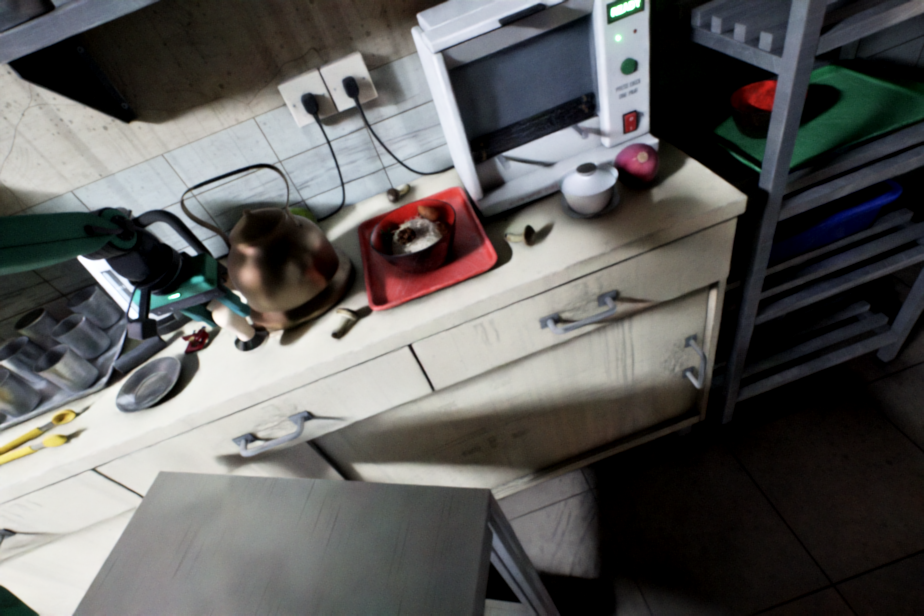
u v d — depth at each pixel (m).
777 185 0.819
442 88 0.774
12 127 0.878
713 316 1.006
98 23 0.643
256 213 0.825
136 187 0.997
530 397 1.072
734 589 1.133
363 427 0.996
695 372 1.171
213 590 0.650
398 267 0.844
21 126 0.880
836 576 1.097
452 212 0.853
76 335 0.943
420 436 1.066
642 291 0.872
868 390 1.353
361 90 0.948
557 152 0.925
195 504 0.756
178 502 0.768
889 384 1.349
